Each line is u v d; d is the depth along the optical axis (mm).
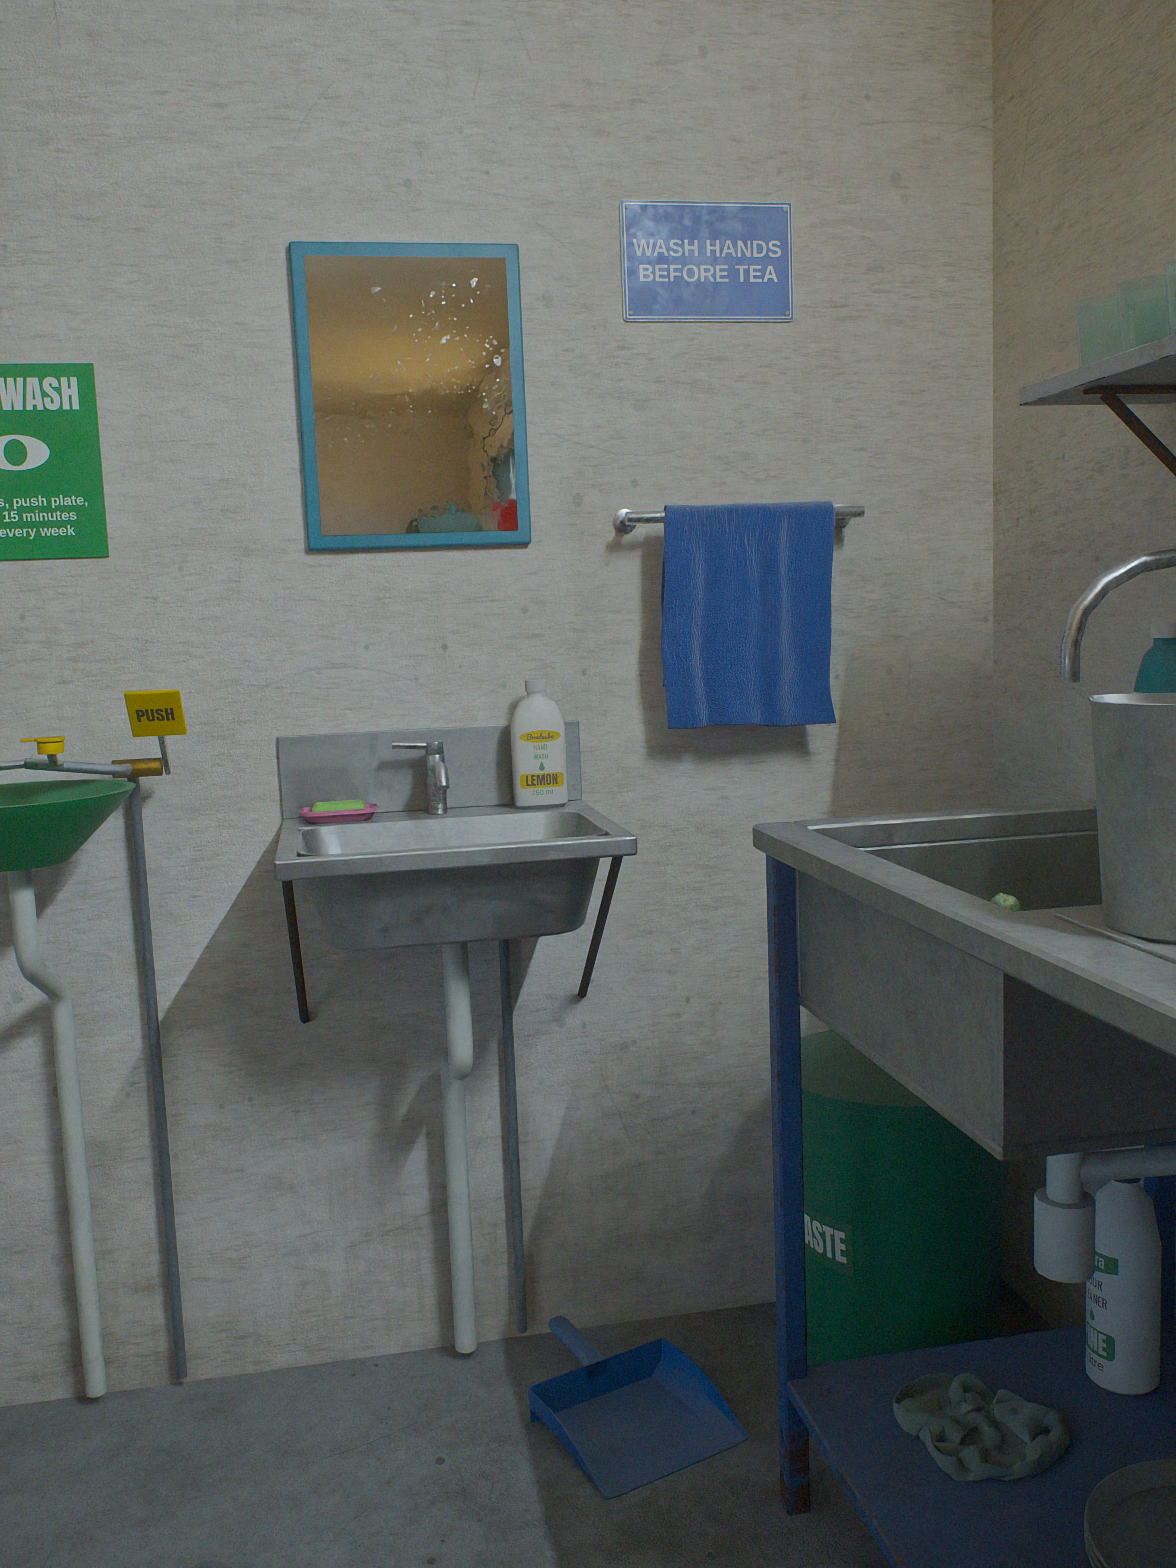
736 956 2075
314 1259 2006
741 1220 2127
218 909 1921
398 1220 2023
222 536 1863
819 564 1948
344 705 1921
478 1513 1668
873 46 1953
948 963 1164
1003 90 1962
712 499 1985
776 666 1944
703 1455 1762
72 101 1766
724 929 2066
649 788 2018
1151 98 1626
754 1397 1891
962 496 2057
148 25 1772
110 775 1872
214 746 1894
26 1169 1913
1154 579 1679
